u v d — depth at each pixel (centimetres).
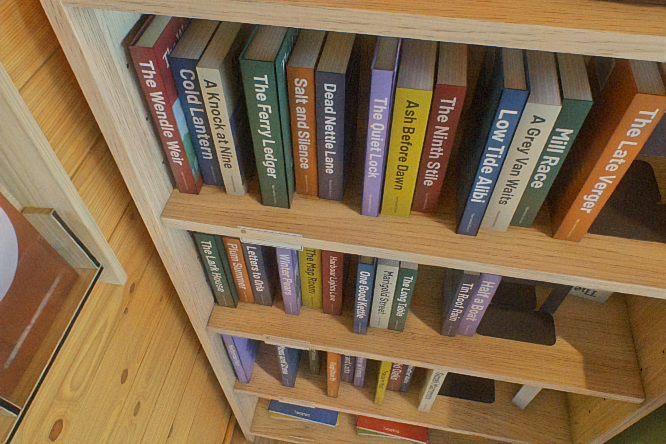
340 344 78.6
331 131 51.7
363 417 122.9
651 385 72.2
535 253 55.3
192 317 77.4
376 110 46.5
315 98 49.6
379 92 44.9
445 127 48.7
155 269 75.4
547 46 33.6
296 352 99.4
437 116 47.8
